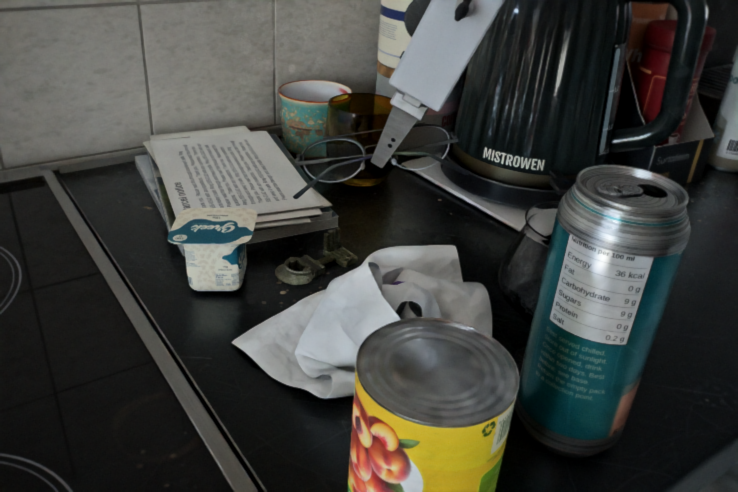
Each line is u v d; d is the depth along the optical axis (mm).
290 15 779
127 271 546
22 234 558
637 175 358
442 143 519
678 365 480
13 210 594
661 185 348
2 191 625
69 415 383
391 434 286
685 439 416
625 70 734
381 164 507
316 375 436
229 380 439
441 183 722
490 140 675
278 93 764
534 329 380
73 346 437
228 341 474
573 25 604
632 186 340
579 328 348
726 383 466
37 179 647
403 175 750
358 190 708
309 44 811
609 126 668
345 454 389
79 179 692
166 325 486
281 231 607
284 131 777
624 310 335
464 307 445
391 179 738
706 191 760
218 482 348
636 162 744
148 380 413
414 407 284
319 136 759
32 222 577
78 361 424
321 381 430
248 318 499
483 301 452
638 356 355
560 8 601
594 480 383
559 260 347
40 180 649
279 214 593
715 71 994
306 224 616
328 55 833
